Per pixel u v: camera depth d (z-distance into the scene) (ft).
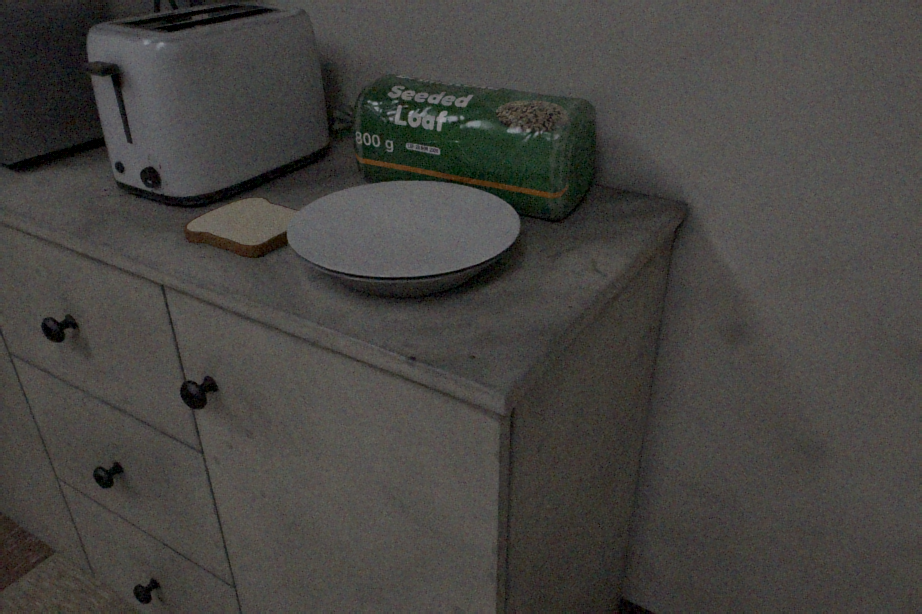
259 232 2.539
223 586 3.364
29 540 4.867
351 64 3.468
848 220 2.592
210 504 3.067
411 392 2.061
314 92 3.155
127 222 2.719
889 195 2.489
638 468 3.567
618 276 2.350
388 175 2.918
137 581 3.950
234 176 2.886
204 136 2.732
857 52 2.361
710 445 3.314
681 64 2.664
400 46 3.278
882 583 3.151
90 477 3.660
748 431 3.178
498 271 2.376
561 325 2.090
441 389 1.929
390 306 2.186
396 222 2.484
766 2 2.436
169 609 3.873
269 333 2.306
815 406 2.962
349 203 2.564
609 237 2.595
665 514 3.635
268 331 2.304
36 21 3.036
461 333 2.056
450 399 1.986
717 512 3.457
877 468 2.936
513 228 2.329
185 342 2.605
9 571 4.655
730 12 2.506
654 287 2.904
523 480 2.179
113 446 3.343
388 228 2.442
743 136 2.657
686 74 2.670
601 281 2.315
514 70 3.029
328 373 2.231
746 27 2.499
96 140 3.552
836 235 2.635
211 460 2.891
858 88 2.402
